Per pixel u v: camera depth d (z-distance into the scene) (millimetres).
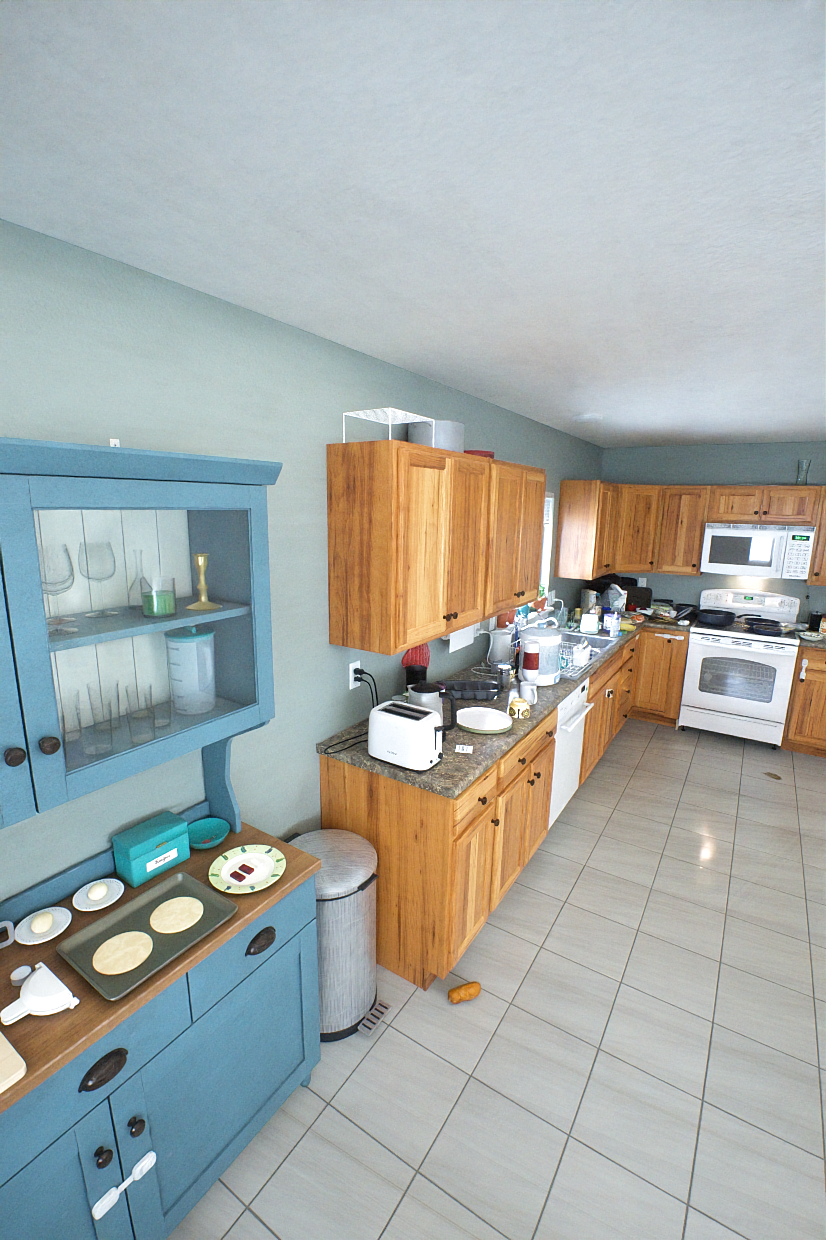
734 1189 1440
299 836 2017
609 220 1090
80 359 1263
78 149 876
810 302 1472
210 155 898
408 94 757
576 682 3004
